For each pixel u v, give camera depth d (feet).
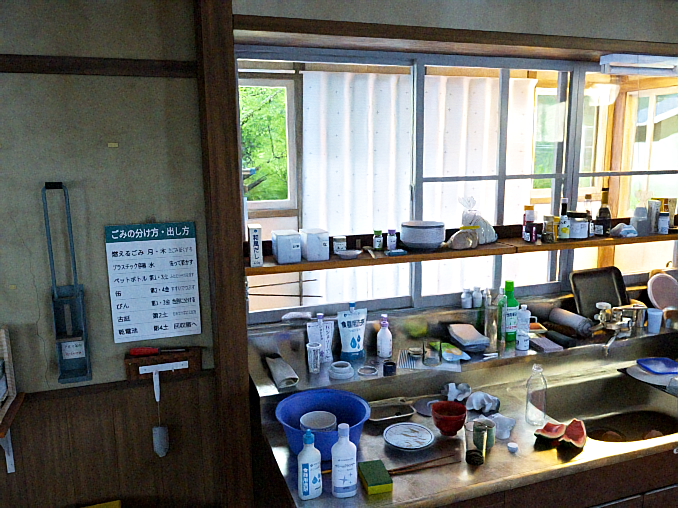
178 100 6.604
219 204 6.250
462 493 5.199
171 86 6.553
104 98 6.343
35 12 5.987
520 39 7.149
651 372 7.630
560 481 5.725
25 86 6.070
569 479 5.762
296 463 5.704
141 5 6.309
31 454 6.726
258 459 7.717
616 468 5.961
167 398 7.157
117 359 6.871
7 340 6.274
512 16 7.072
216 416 7.414
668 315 8.699
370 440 6.139
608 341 7.812
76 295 6.478
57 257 6.458
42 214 6.333
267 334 7.343
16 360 6.498
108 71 6.289
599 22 7.515
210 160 6.138
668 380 7.470
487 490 5.292
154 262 6.792
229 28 5.975
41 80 6.110
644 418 7.844
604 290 9.126
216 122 6.092
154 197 6.697
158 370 6.982
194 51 6.572
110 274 6.649
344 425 5.086
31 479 6.774
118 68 6.317
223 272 6.393
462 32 6.869
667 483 6.269
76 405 6.802
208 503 7.583
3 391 6.168
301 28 6.223
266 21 6.088
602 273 9.204
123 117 6.440
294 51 7.050
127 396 6.986
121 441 7.055
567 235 8.064
